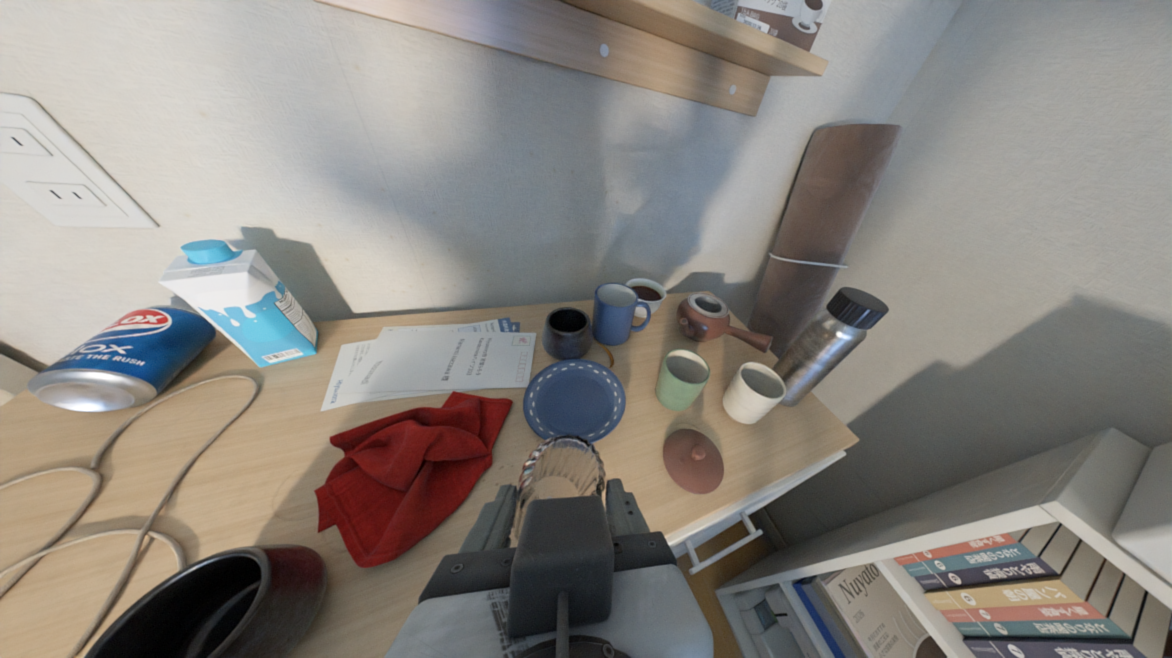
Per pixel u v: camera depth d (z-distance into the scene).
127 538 0.219
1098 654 0.280
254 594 0.205
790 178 0.601
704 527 0.327
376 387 0.351
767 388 0.405
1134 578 0.243
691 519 0.301
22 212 0.272
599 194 0.471
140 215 0.298
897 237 0.599
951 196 0.519
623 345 0.497
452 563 0.102
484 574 0.097
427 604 0.084
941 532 0.359
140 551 0.215
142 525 0.226
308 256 0.380
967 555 0.363
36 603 0.190
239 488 0.254
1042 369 0.450
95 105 0.249
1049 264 0.433
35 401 0.278
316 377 0.349
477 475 0.288
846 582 0.564
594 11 0.311
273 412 0.309
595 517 0.100
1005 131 0.456
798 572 0.576
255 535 0.233
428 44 0.296
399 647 0.072
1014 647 0.332
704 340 0.528
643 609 0.086
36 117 0.240
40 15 0.216
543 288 0.555
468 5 0.279
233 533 0.232
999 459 0.503
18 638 0.179
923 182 0.552
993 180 0.473
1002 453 0.499
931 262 0.555
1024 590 0.320
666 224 0.562
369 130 0.322
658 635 0.079
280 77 0.275
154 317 0.308
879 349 0.653
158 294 0.349
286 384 0.336
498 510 0.151
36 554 0.201
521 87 0.346
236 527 0.235
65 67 0.233
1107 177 0.383
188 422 0.287
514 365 0.416
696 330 0.503
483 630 0.077
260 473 0.265
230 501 0.246
